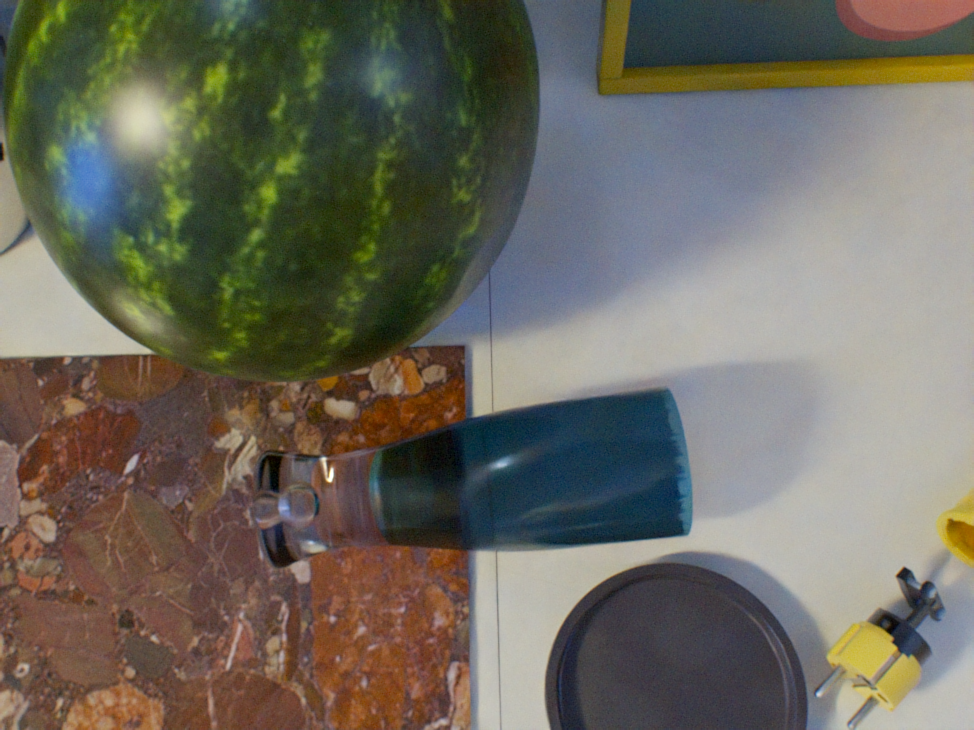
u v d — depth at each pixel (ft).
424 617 1.130
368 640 1.125
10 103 0.879
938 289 1.243
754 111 1.338
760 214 1.287
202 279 0.843
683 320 1.244
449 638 1.122
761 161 1.313
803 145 1.318
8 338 1.276
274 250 0.825
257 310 0.867
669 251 1.276
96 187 0.822
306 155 0.791
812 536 1.149
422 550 1.155
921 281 1.247
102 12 0.784
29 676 1.128
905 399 1.198
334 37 0.777
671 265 1.269
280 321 0.881
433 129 0.829
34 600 1.156
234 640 1.131
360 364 1.008
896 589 1.126
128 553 1.169
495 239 0.976
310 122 0.783
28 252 1.315
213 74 0.768
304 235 0.822
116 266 0.863
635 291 1.259
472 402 1.220
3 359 1.258
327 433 1.207
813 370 1.215
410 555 1.154
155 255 0.837
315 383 1.229
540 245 1.286
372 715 1.098
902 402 1.197
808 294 1.248
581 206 1.302
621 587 1.125
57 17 0.811
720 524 1.158
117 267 0.863
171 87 0.773
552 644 1.096
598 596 1.105
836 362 1.217
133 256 0.846
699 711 1.081
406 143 0.818
